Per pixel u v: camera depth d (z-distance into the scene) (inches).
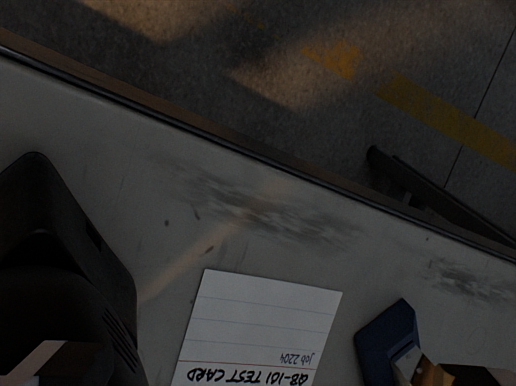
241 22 48.92
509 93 68.73
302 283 14.58
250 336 14.30
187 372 13.70
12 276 7.48
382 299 16.34
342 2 53.12
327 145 58.38
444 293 17.63
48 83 9.91
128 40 44.90
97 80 10.70
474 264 17.81
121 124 10.75
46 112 10.05
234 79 50.51
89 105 10.35
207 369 13.99
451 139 66.94
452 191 70.38
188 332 13.27
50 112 10.08
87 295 7.86
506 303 19.40
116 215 11.37
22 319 6.81
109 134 10.71
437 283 17.29
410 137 63.68
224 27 48.33
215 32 48.10
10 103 9.74
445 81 63.12
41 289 7.30
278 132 54.84
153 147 11.23
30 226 8.48
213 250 12.84
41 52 10.36
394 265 16.06
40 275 7.60
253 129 53.34
